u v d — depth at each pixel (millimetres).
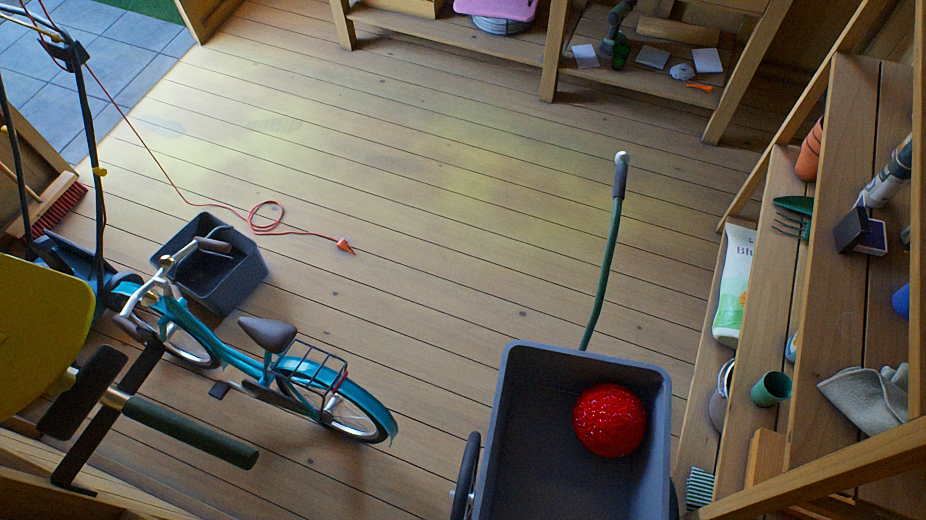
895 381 1106
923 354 789
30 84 3031
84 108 1835
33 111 2926
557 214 2514
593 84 2926
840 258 1284
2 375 515
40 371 515
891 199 1363
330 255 2434
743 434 1463
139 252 2466
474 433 1735
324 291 2344
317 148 2749
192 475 1985
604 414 1600
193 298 2316
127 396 745
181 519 1007
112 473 1937
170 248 2271
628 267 2366
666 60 2662
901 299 1195
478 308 2287
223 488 1960
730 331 1962
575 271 2363
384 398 2106
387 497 1931
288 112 2878
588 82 2934
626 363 1628
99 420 751
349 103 2900
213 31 3202
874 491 1035
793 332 1603
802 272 1700
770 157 1951
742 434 1463
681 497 1780
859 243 1282
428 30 2837
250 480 1971
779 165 1910
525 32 2811
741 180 2584
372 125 2818
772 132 2726
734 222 2302
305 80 2995
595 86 2918
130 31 3237
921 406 753
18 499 630
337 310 2299
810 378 1144
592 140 2731
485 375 2142
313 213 2550
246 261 2211
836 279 1257
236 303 2300
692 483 1776
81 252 2222
